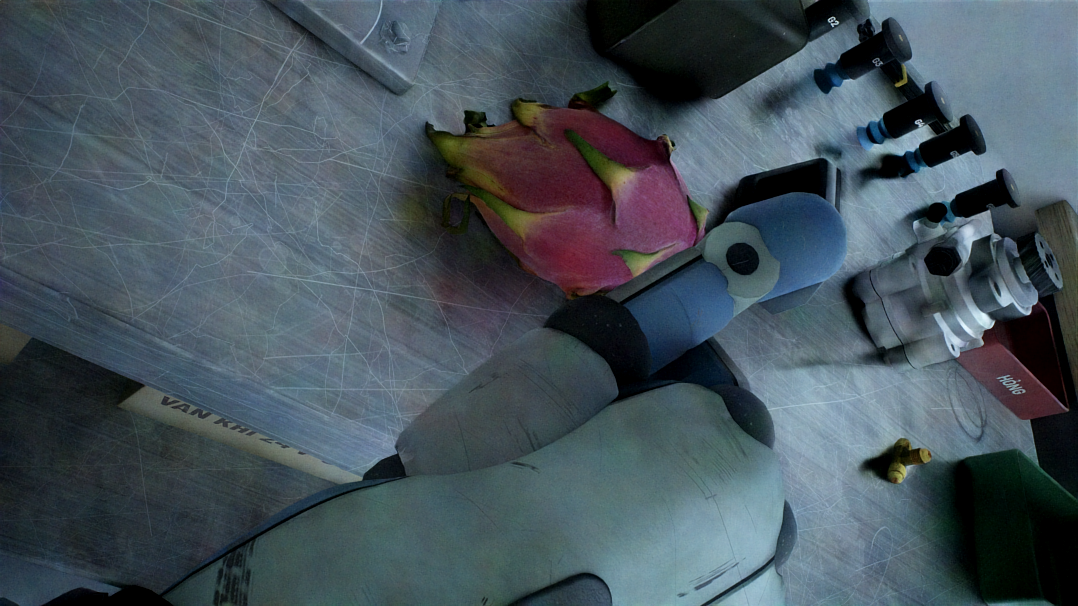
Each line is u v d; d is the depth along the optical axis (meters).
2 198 0.222
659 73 0.478
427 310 0.310
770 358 0.473
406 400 0.291
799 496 0.447
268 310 0.265
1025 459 0.601
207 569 0.099
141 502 0.834
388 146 0.324
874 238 0.642
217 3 0.290
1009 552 0.559
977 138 0.687
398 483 0.106
